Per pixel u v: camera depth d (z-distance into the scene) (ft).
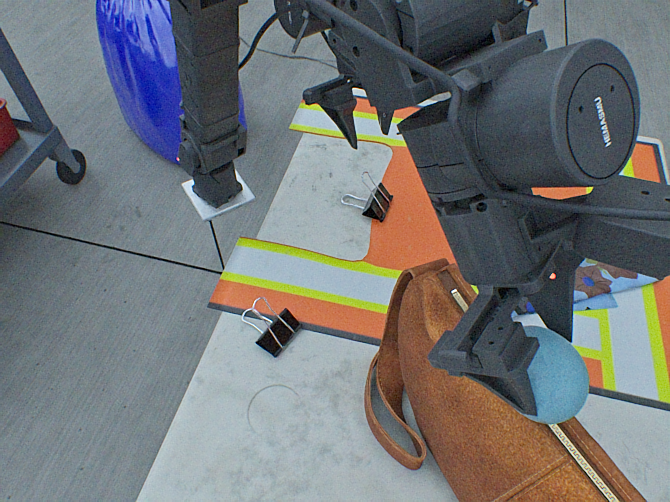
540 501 1.191
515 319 2.070
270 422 1.804
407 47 0.797
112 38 5.042
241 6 8.347
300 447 1.753
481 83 0.742
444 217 0.960
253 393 1.867
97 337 4.654
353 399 1.861
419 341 1.469
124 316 4.792
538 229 0.940
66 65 7.237
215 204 2.346
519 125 0.697
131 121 5.968
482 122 0.754
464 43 0.859
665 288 2.178
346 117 2.026
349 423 1.807
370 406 1.713
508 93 0.715
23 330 4.682
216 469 1.704
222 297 2.110
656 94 7.104
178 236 5.390
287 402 1.849
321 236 2.324
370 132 2.762
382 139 2.728
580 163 0.688
